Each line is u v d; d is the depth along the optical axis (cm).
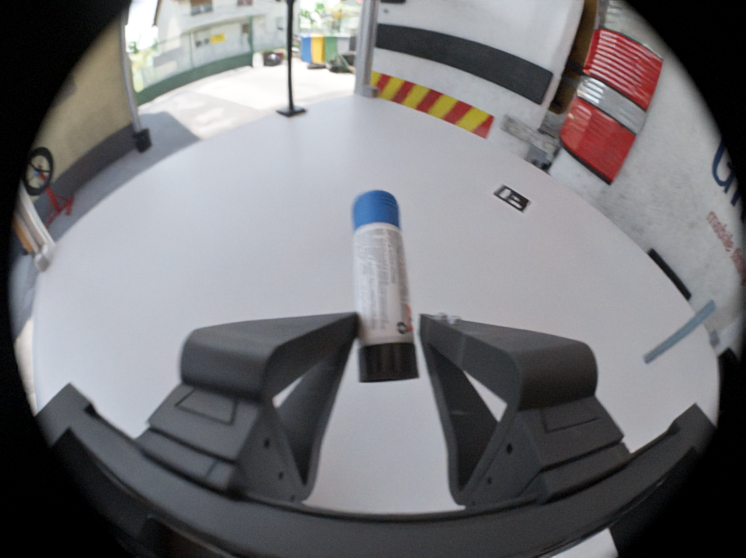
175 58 359.5
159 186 36.2
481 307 27.0
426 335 10.0
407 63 77.1
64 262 22.9
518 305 27.6
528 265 31.8
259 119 55.4
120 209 32.0
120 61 113.5
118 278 23.6
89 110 119.2
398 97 89.5
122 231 28.7
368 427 18.9
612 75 30.1
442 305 26.7
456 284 28.6
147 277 24.5
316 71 459.2
